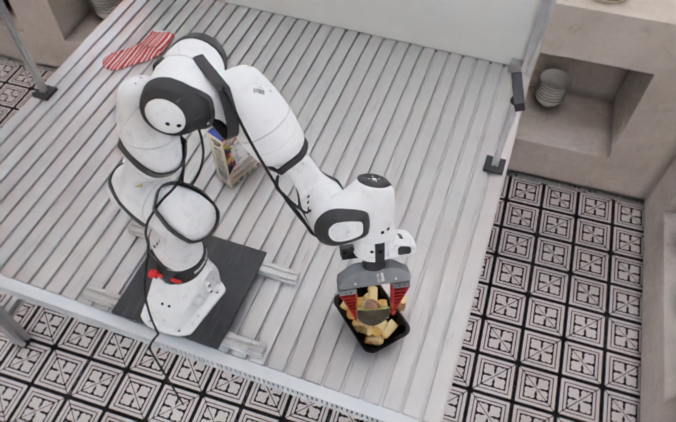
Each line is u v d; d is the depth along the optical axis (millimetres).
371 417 1408
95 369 2235
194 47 1045
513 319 2358
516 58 2084
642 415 2070
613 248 2552
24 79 3163
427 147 1887
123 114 1078
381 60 2129
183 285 1441
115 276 1613
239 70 1025
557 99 2624
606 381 2212
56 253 1655
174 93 968
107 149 1880
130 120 1078
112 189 1267
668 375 1976
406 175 1820
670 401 1883
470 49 2118
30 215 1731
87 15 3089
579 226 2618
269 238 1685
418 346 1510
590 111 2691
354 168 1852
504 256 2528
